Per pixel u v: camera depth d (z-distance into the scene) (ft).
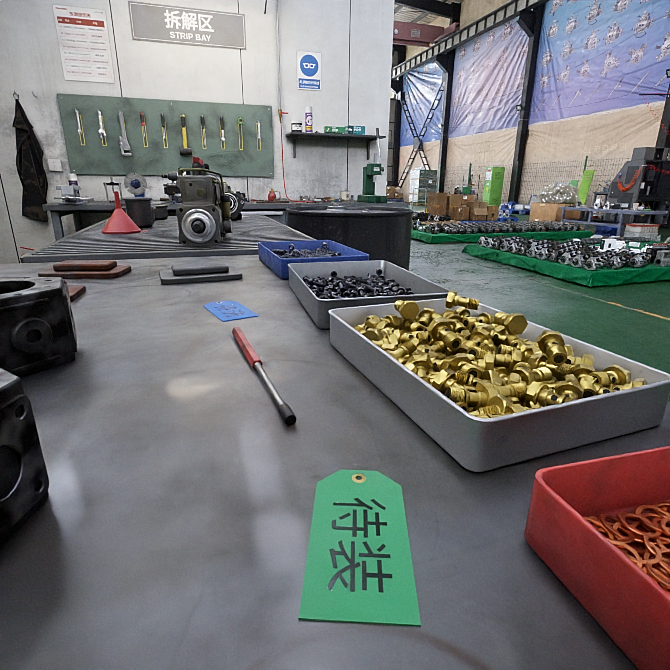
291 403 1.057
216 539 0.652
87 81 11.469
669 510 0.709
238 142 12.907
